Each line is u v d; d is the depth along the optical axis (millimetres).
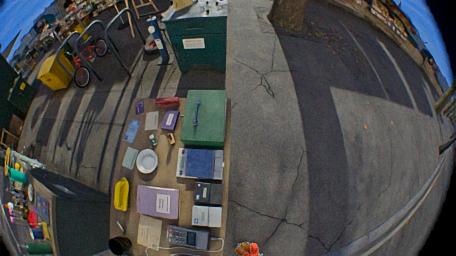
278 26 2247
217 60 1545
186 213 563
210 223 504
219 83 1726
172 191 576
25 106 1888
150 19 1356
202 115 653
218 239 508
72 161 1401
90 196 820
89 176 1321
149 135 723
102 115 1660
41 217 326
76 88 1972
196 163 622
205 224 507
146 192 574
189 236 486
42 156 1435
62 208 462
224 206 570
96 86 1907
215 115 649
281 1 1848
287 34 2135
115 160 1401
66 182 891
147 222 543
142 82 1825
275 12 2109
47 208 367
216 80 1748
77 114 1715
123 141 716
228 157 658
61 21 3564
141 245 491
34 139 1599
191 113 660
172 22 1121
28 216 290
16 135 1606
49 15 3084
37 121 1792
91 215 693
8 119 1271
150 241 502
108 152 1442
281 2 1863
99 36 2725
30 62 4501
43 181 527
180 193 601
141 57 2059
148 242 500
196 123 633
